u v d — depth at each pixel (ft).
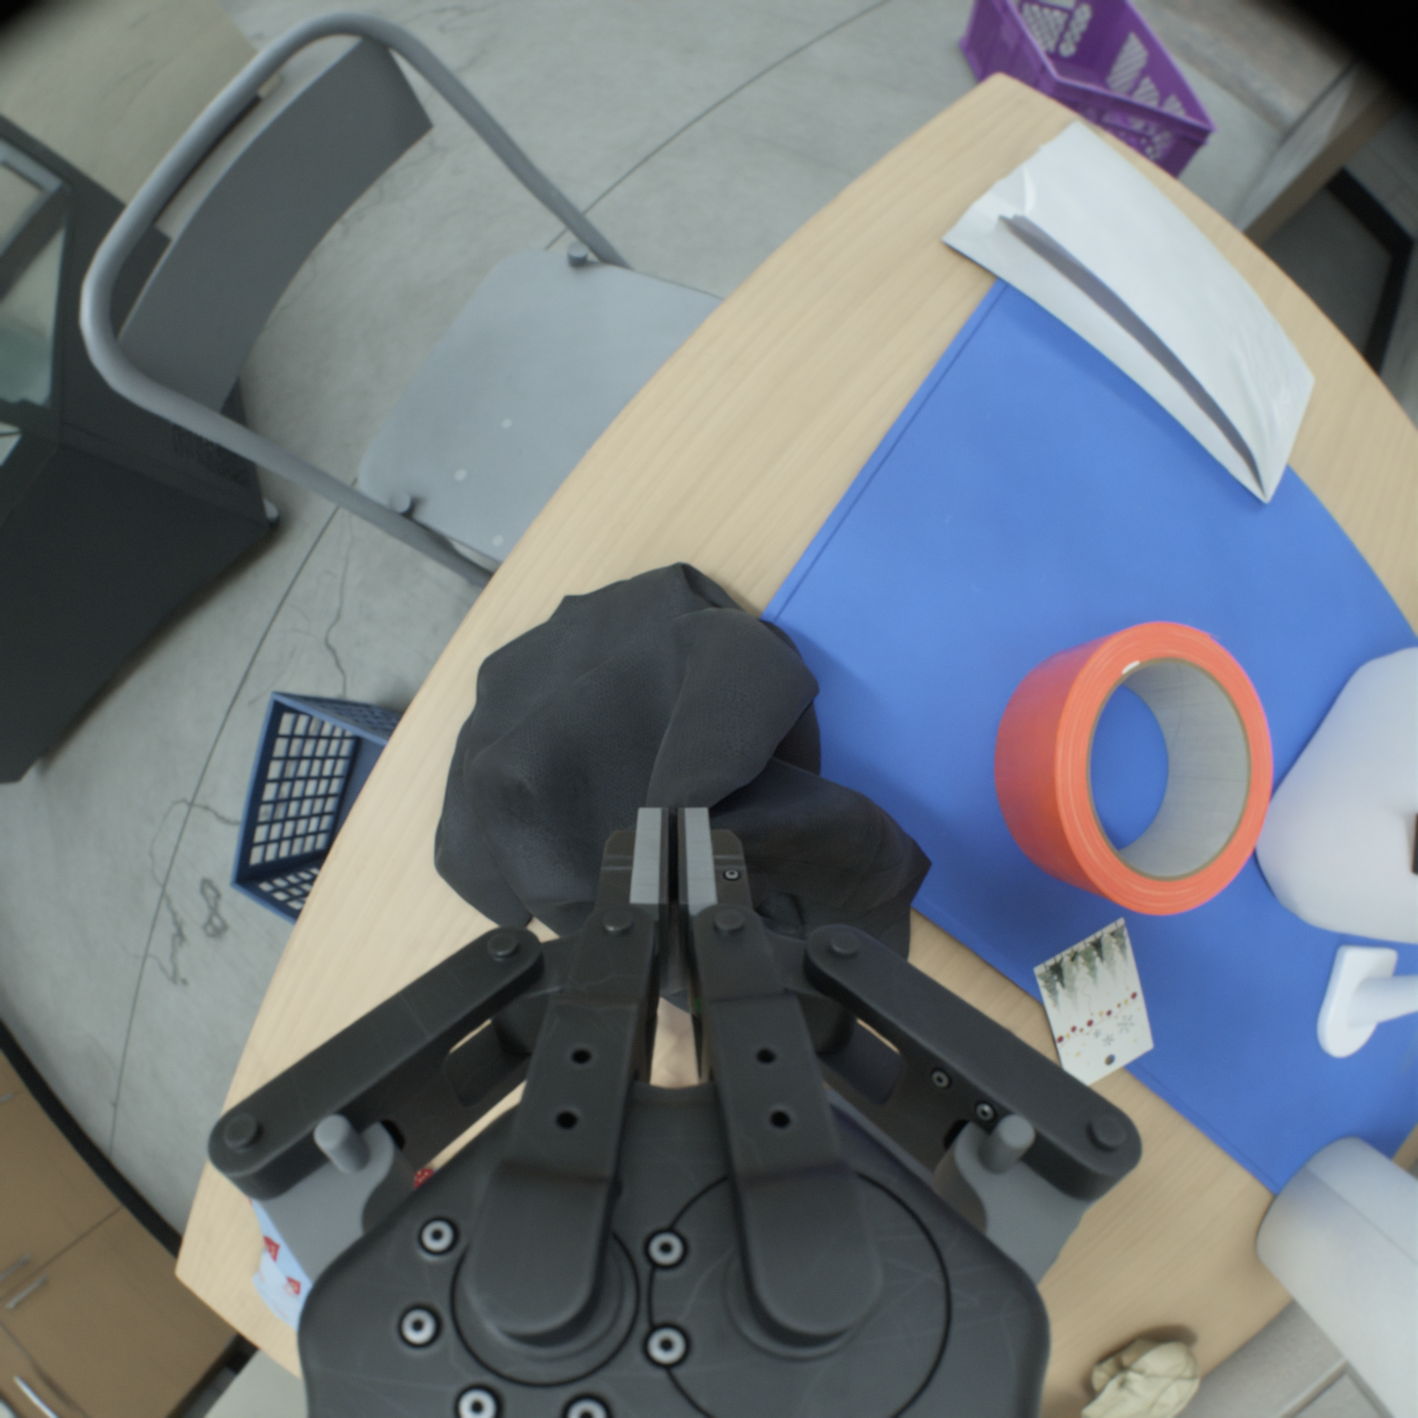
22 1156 3.852
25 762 3.417
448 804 0.767
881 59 1.858
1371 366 1.628
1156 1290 0.826
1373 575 0.527
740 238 2.476
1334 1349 0.610
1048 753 0.558
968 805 0.722
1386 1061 0.665
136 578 2.546
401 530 1.612
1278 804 0.602
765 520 0.695
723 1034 0.233
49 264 1.217
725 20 1.879
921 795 0.728
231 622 3.359
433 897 0.850
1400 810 0.387
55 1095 4.791
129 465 1.811
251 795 2.554
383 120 0.761
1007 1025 0.774
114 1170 4.790
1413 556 0.497
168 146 2.079
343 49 2.098
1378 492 0.491
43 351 1.323
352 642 3.274
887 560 0.678
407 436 1.595
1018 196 0.504
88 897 4.036
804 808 0.537
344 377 2.938
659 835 0.395
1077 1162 0.188
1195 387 0.515
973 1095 0.227
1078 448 0.600
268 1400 3.797
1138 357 0.532
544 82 2.215
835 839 0.563
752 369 0.651
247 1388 3.761
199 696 3.494
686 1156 0.208
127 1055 4.320
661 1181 0.200
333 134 0.715
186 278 0.764
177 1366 3.529
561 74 2.181
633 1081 0.241
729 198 2.404
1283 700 0.612
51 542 1.851
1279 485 0.540
